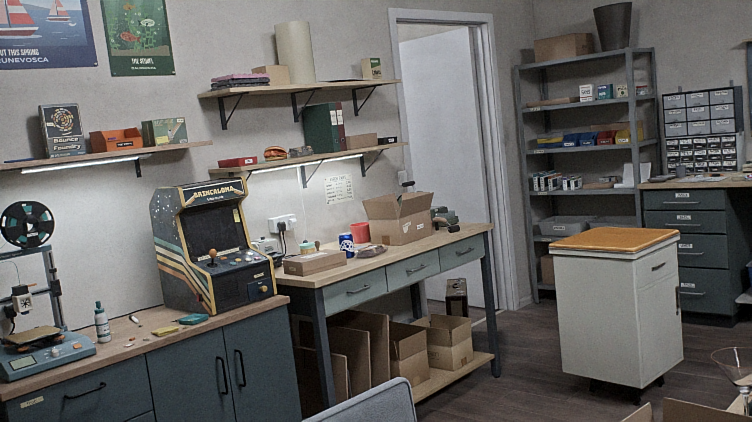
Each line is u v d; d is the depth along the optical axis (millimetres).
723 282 4126
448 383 3532
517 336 4512
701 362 3745
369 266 3058
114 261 2876
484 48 4872
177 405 2520
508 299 5098
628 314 3180
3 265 2566
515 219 5101
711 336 4113
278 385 2858
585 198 5248
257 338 2780
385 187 4077
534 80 5290
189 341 2556
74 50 2751
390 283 3205
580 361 3412
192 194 2745
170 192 2740
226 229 2918
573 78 5149
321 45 3708
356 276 3044
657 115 4745
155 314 2835
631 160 4960
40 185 2661
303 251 3242
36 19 2646
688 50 4577
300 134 3603
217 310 2709
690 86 4607
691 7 4520
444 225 3792
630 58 4426
